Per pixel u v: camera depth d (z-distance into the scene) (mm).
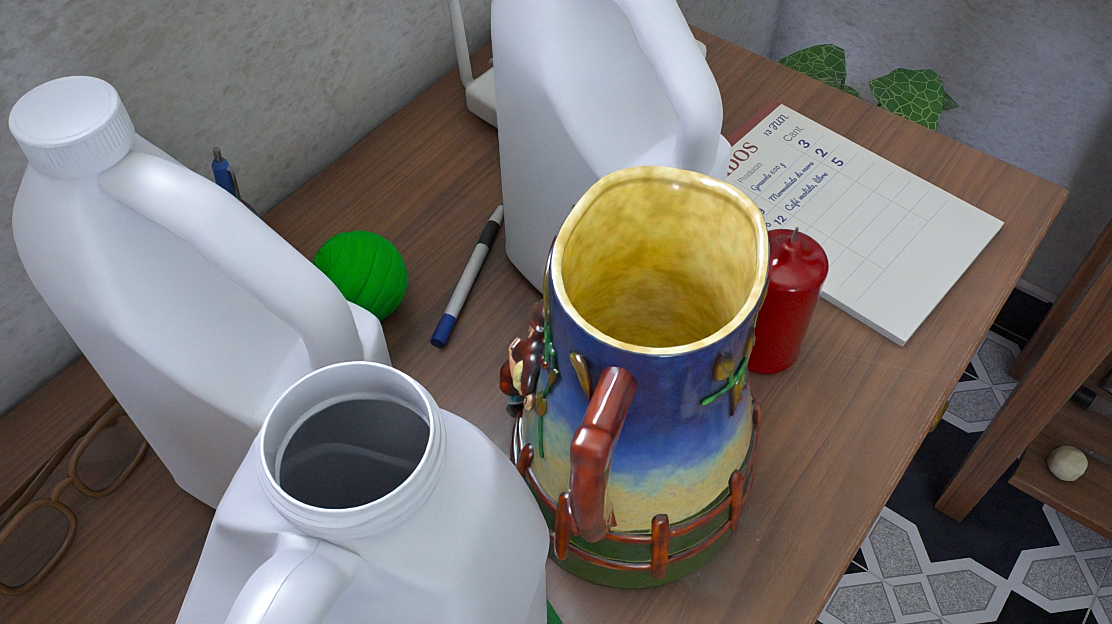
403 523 304
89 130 350
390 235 696
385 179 731
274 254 382
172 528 555
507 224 640
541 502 512
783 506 563
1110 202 1319
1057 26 1204
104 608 526
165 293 403
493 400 609
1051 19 1203
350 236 611
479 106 750
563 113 503
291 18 642
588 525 425
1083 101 1248
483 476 324
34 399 609
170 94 591
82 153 353
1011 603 1296
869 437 592
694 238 473
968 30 1283
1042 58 1244
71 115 355
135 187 365
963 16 1274
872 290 655
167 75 582
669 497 471
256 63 637
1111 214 1330
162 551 546
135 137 389
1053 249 1428
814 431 594
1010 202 716
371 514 287
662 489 465
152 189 365
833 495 567
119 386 454
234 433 436
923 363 626
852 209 702
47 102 359
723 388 432
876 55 1398
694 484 472
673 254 485
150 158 373
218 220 369
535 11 484
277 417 309
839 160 734
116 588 533
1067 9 1183
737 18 1321
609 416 387
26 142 347
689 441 448
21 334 589
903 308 645
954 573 1322
